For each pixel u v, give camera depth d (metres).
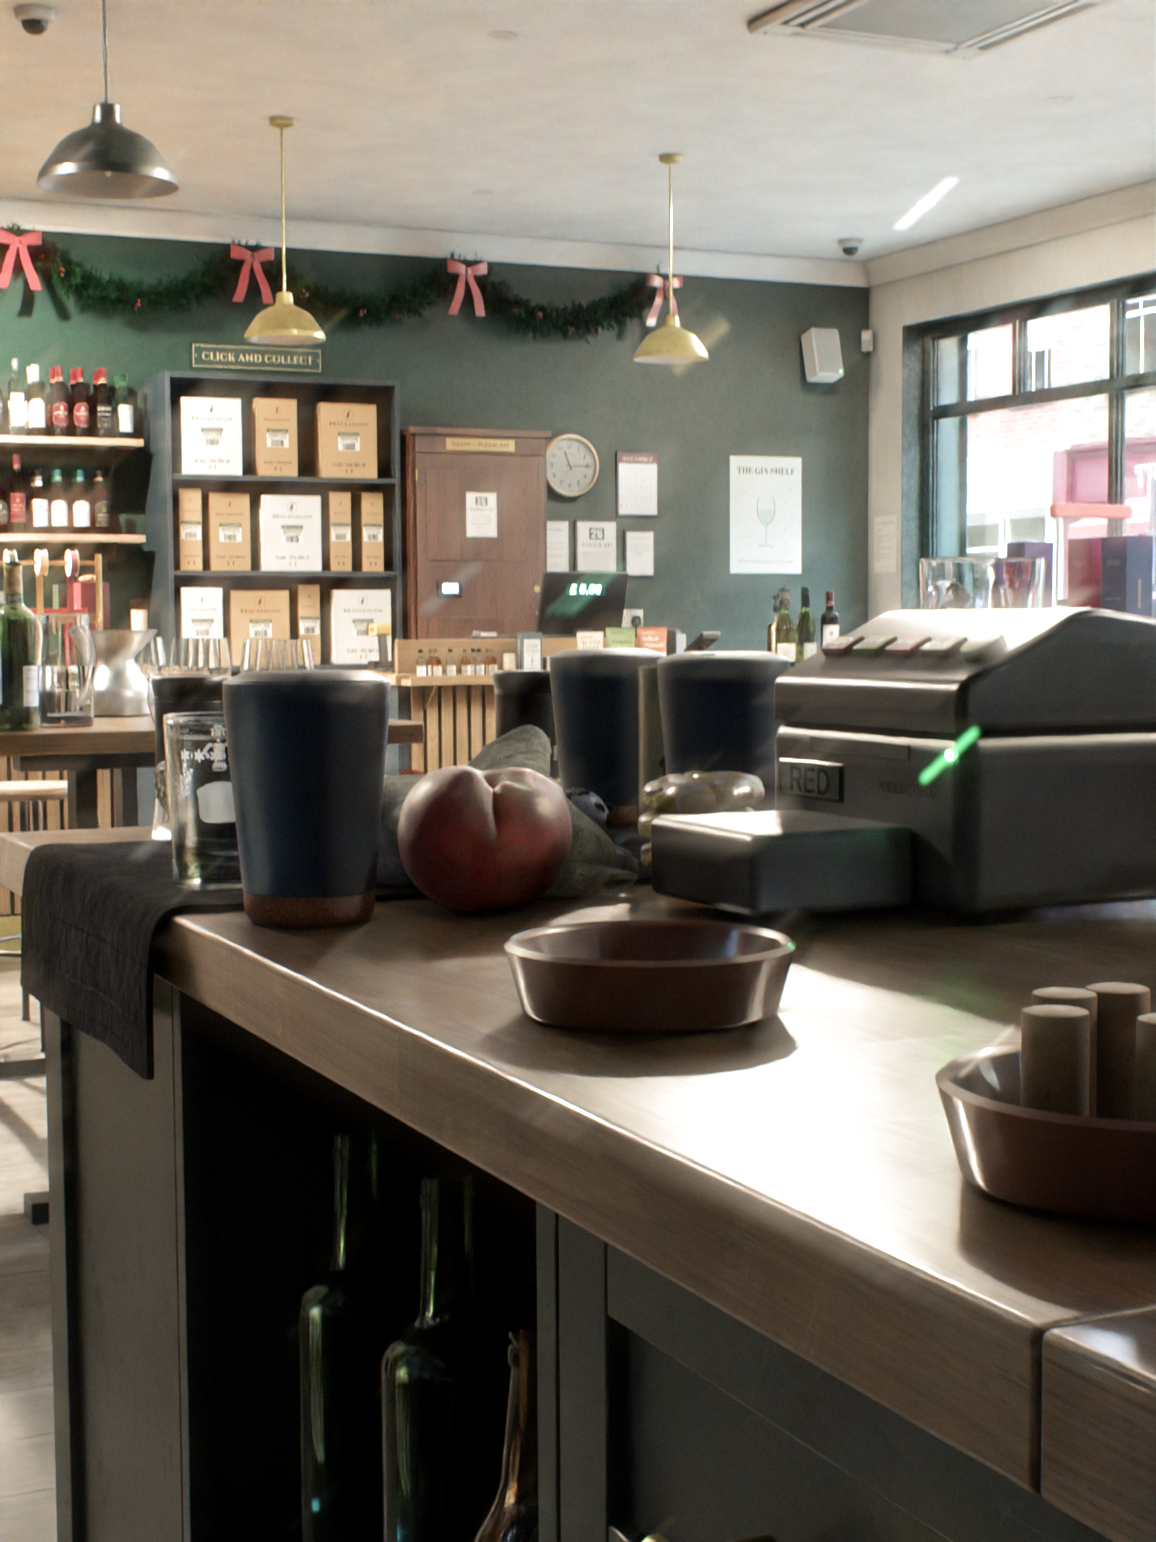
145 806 9.424
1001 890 1.123
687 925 0.932
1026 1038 0.593
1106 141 8.429
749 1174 0.624
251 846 1.134
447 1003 0.907
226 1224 1.315
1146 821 1.160
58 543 9.689
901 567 11.188
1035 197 9.542
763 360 11.130
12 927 7.392
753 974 0.839
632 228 10.233
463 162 8.739
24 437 9.383
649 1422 0.756
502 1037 0.832
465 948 1.059
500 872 1.165
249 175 8.966
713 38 6.901
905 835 1.144
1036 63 7.237
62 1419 1.668
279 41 6.903
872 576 11.436
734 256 10.924
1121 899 1.162
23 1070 5.361
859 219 10.040
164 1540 1.379
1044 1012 0.592
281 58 7.111
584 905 1.216
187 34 6.815
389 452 9.962
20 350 9.567
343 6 6.516
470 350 10.455
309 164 8.759
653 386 10.877
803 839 1.118
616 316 10.625
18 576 3.825
